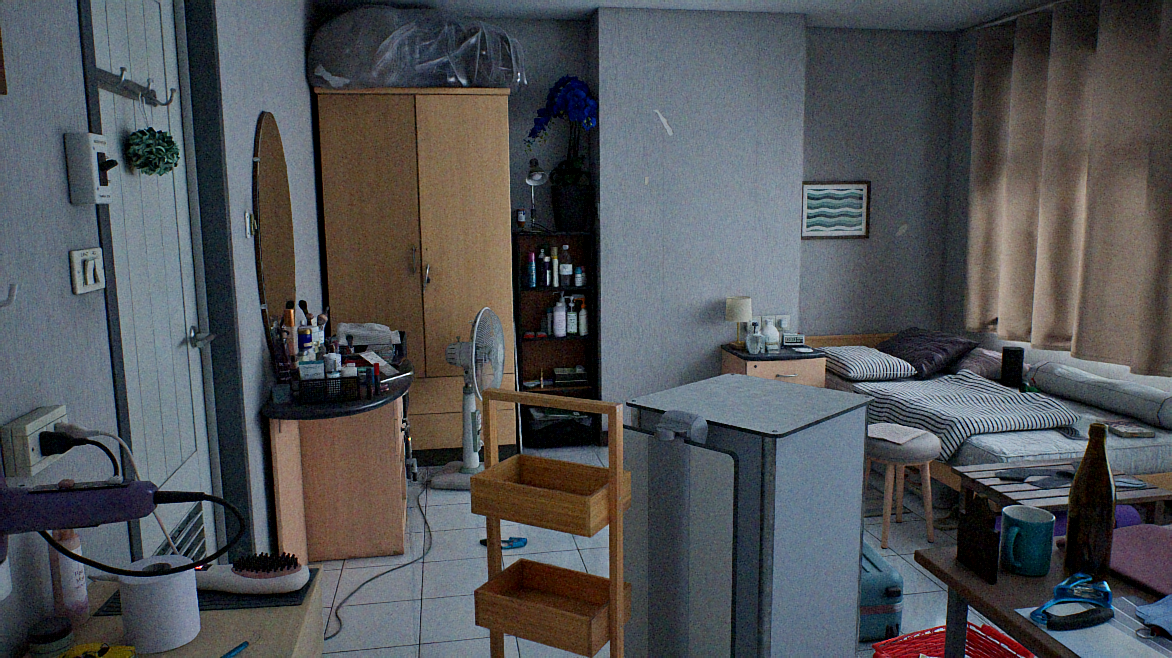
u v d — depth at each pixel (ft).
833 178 16.322
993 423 10.979
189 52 7.246
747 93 14.680
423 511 11.986
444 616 8.923
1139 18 11.554
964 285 15.547
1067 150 12.920
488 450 5.629
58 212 4.223
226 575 4.098
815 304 16.648
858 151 16.332
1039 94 13.574
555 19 14.936
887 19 15.178
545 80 15.064
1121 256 12.053
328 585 9.674
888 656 7.386
